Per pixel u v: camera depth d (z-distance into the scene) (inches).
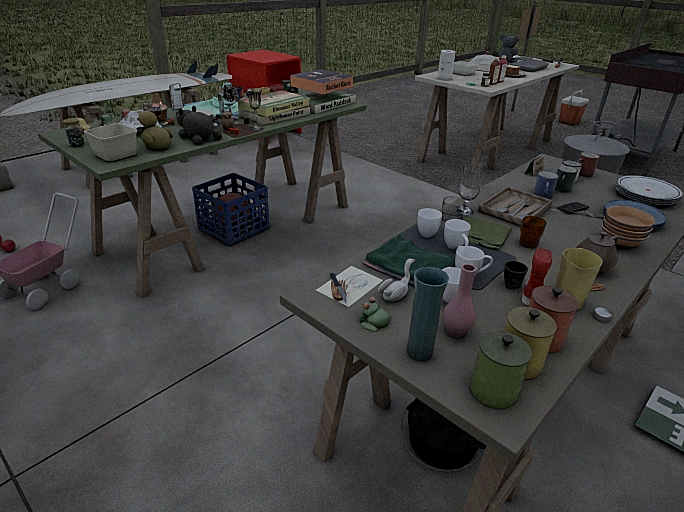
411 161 177.70
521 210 77.61
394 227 134.49
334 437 71.34
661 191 83.22
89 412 78.49
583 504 67.76
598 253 60.93
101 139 86.83
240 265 116.10
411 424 72.37
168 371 86.55
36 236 124.64
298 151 182.86
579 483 70.45
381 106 239.97
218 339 93.99
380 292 56.60
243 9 202.64
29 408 78.80
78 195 145.51
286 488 68.44
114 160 90.15
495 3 339.61
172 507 65.64
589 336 52.44
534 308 47.33
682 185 166.19
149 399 81.44
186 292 106.42
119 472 69.75
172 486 68.18
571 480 70.82
